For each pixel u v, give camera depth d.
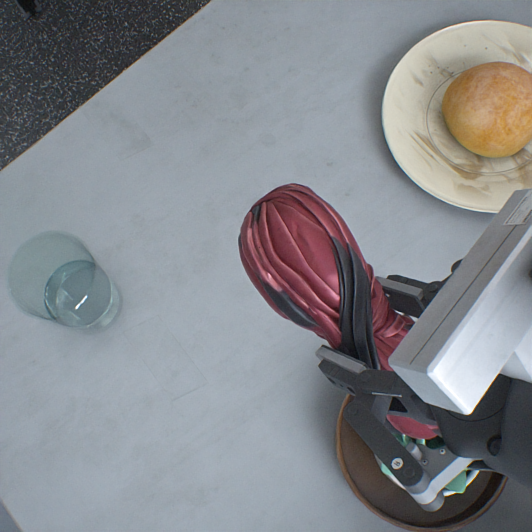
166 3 1.597
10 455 0.595
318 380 0.582
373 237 0.611
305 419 0.574
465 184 0.602
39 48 1.603
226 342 0.600
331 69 0.663
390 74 0.654
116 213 0.647
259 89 0.666
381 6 0.676
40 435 0.597
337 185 0.629
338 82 0.658
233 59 0.679
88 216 0.650
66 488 0.582
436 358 0.218
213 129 0.660
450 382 0.219
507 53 0.633
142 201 0.648
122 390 0.599
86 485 0.580
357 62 0.662
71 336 0.619
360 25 0.673
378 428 0.308
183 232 0.634
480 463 0.286
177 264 0.626
